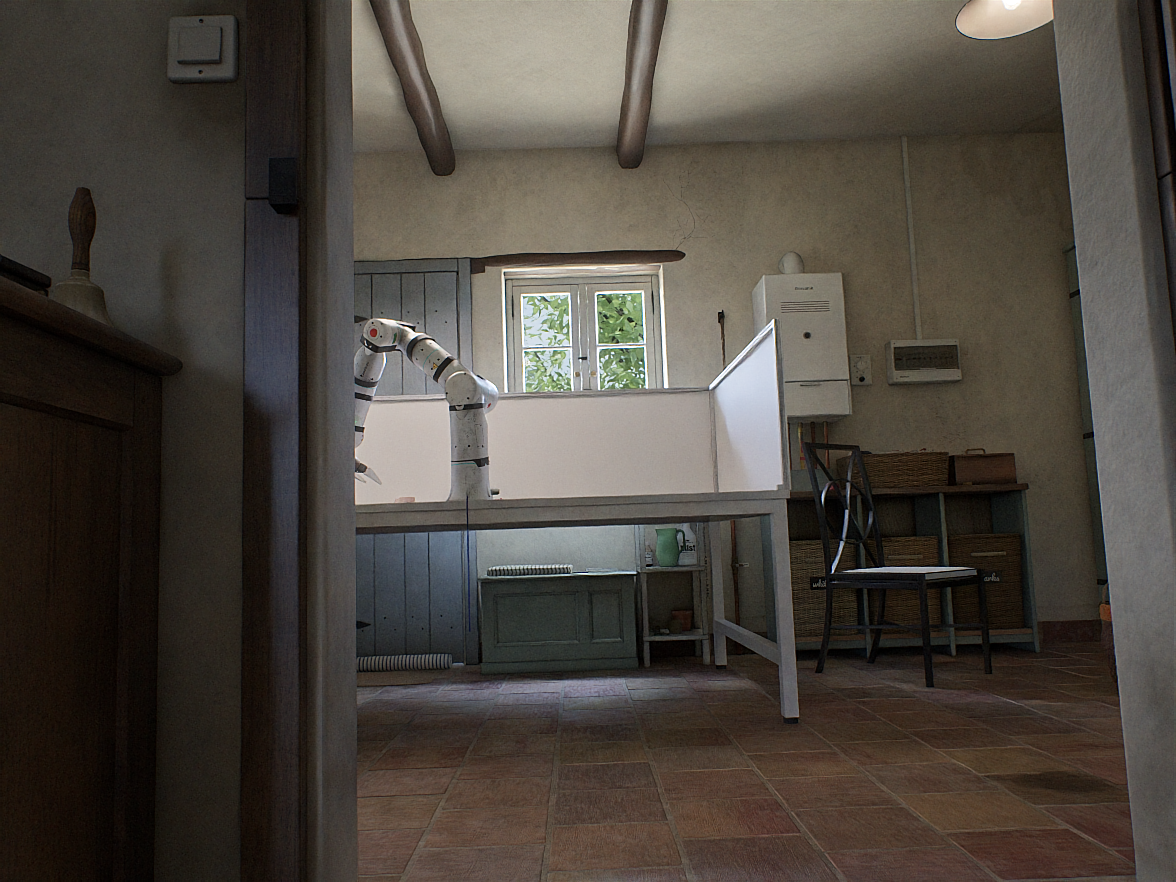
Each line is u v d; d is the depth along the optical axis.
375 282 4.702
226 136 1.075
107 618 0.904
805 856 1.658
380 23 3.416
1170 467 1.048
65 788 0.821
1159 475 1.062
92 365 0.876
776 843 1.733
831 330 4.435
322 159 1.077
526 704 3.340
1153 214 1.079
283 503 0.998
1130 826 1.760
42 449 0.803
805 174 4.837
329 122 1.103
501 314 4.732
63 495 0.834
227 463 1.032
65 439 0.840
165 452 1.033
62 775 0.817
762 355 3.219
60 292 0.910
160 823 0.988
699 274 4.769
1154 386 1.066
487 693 3.622
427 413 4.198
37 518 0.792
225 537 1.023
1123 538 1.136
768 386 3.144
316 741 0.999
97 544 0.890
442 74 4.056
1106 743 2.432
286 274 1.027
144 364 0.956
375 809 2.057
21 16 1.089
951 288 4.777
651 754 2.491
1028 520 4.646
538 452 4.194
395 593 4.527
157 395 1.011
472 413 2.928
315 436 1.037
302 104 1.060
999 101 4.501
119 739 0.913
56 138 1.073
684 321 4.740
